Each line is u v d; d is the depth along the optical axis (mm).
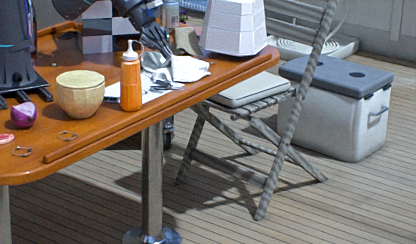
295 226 3512
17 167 2211
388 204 3702
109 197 3686
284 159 3840
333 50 5359
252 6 2934
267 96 3449
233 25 2940
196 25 5913
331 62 4220
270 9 3688
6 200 2636
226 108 3352
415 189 3834
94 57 2977
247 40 2952
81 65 2902
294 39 3595
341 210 3643
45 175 2230
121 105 2556
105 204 3630
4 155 2271
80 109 2466
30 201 3635
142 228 3341
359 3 5458
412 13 5280
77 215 3541
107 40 3012
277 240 3410
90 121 2486
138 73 2524
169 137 4087
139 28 2817
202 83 2721
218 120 3843
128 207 3613
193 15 6117
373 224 3545
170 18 3205
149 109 2526
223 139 4251
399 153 4165
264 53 3002
